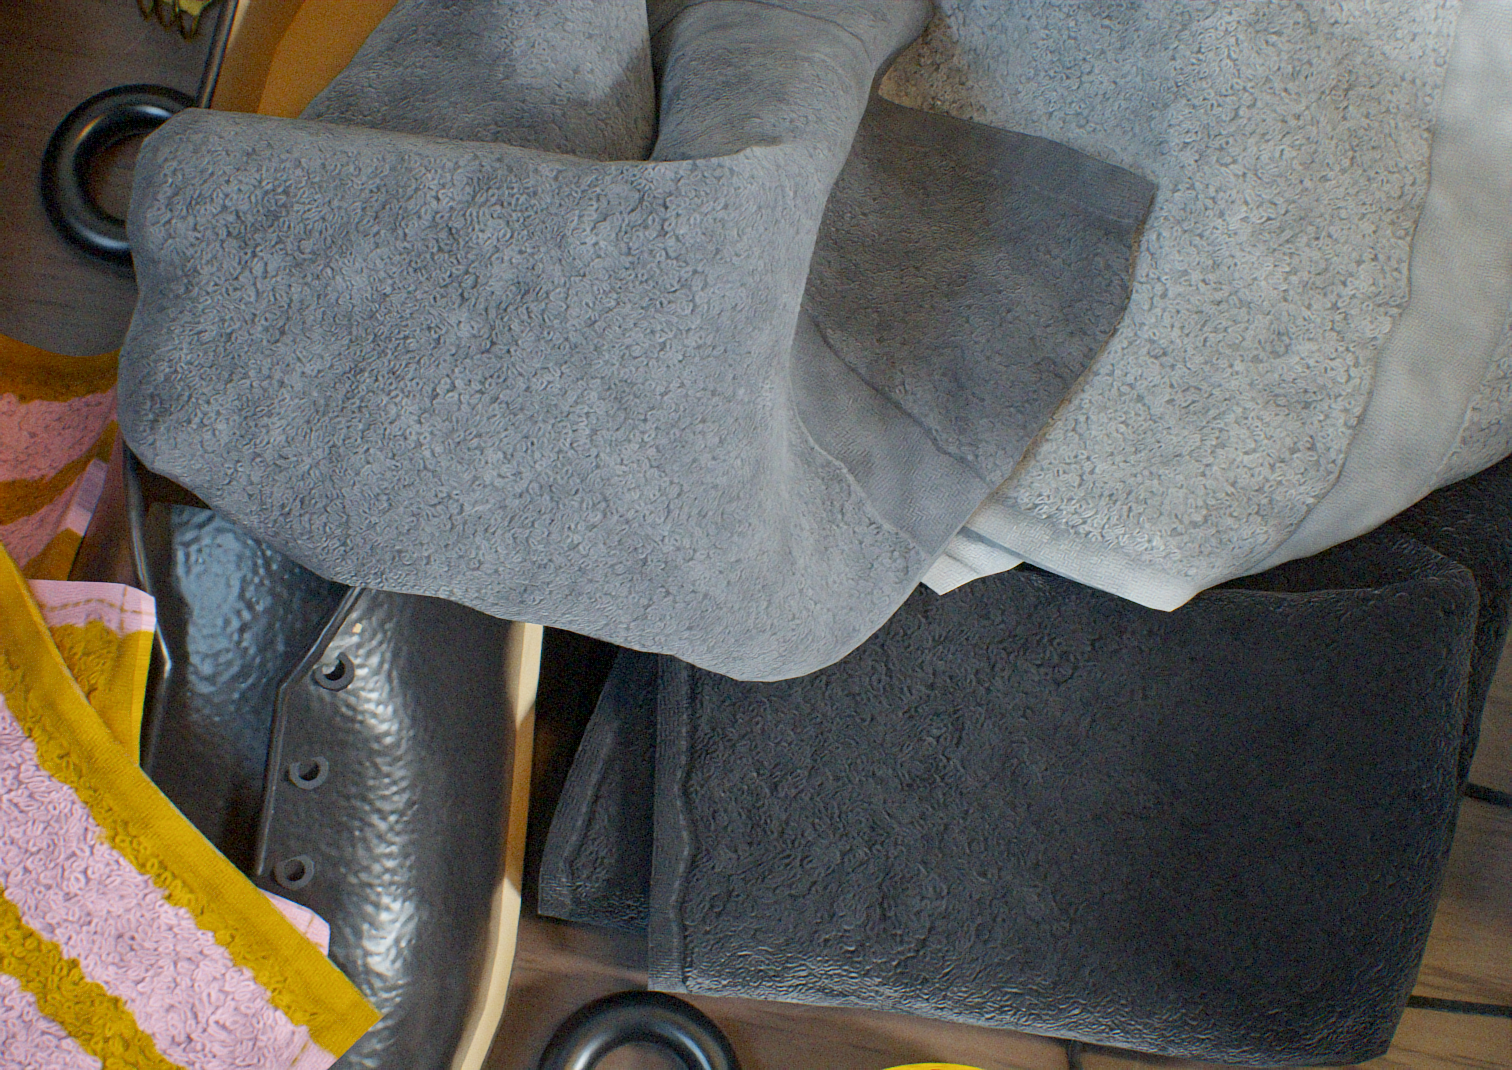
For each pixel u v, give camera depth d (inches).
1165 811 20.69
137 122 22.88
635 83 19.78
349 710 18.98
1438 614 20.31
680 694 20.90
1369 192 20.80
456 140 18.15
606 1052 21.06
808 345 20.71
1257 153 20.51
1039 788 20.76
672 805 20.54
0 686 18.70
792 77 19.29
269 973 18.84
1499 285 20.96
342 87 19.63
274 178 18.01
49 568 19.73
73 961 18.58
